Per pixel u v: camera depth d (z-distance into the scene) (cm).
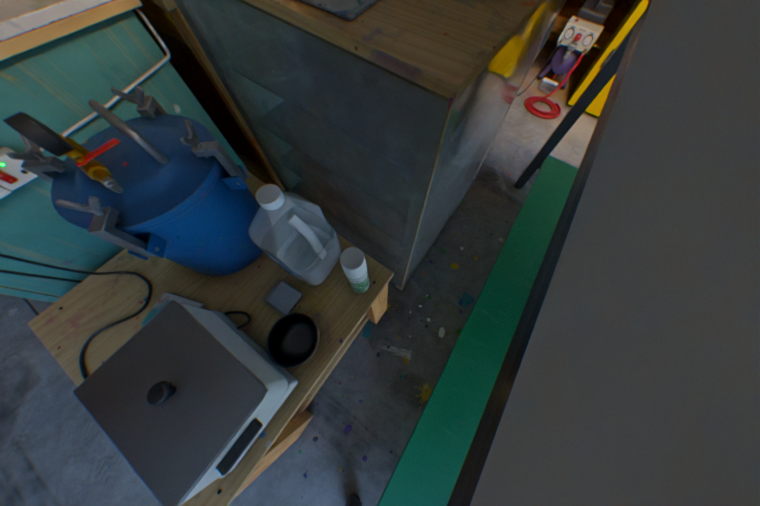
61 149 32.1
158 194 38.5
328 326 57.1
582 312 20.6
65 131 48.7
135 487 80.9
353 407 92.9
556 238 38.8
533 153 154.2
